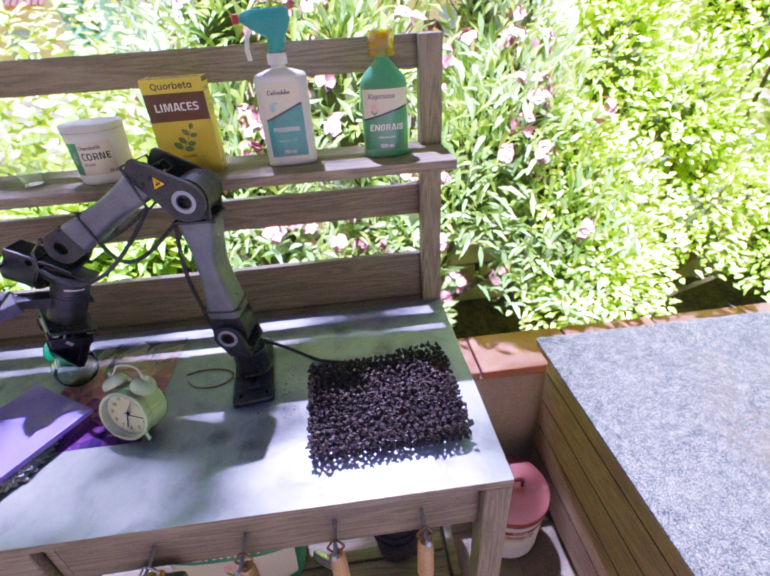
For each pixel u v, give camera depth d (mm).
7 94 782
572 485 1213
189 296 1030
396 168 773
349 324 1004
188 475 681
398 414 721
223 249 753
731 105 1601
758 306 1533
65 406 785
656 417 986
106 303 1015
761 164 1643
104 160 748
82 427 778
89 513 635
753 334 1213
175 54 779
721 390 1044
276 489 651
